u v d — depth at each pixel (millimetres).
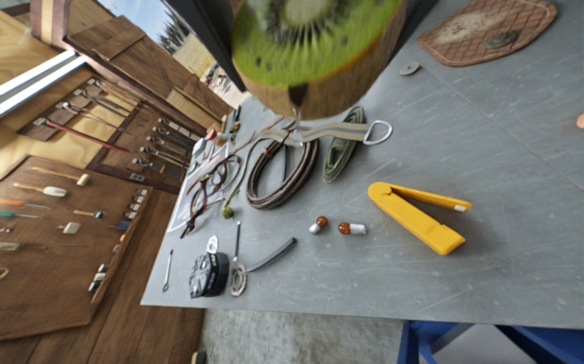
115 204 1466
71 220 1233
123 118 1808
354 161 324
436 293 186
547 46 214
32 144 1238
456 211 204
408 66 325
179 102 795
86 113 1565
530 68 216
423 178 240
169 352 1410
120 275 1349
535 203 169
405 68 332
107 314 1223
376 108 343
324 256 284
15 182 1102
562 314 138
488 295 164
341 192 314
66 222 1210
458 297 175
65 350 1038
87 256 1230
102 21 2028
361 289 232
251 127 718
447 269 189
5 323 911
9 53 1316
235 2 1387
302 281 290
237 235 453
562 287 143
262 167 515
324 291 261
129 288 1362
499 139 206
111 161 1582
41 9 1328
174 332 1484
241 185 564
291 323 1134
